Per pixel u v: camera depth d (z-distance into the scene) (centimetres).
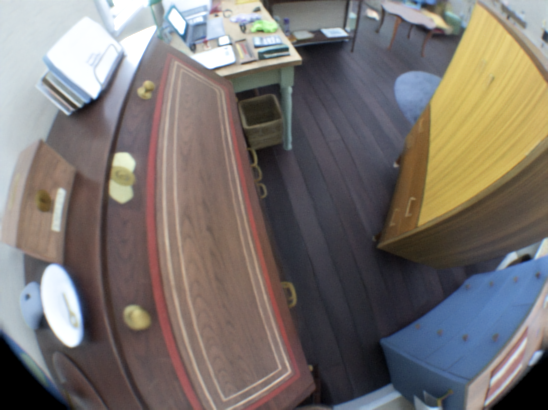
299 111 168.5
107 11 52.8
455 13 314.5
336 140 151.5
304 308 93.3
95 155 22.8
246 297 30.2
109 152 23.2
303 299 96.2
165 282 21.6
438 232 51.5
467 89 50.9
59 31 29.1
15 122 17.3
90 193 19.5
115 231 20.2
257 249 39.8
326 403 53.3
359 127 157.1
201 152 42.1
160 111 38.1
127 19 69.9
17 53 14.4
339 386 60.9
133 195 25.3
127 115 30.6
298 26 207.4
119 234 20.5
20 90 18.1
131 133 29.9
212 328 21.9
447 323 51.4
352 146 148.0
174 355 15.1
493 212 30.9
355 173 136.3
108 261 17.1
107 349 9.1
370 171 136.4
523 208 23.0
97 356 7.9
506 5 160.3
